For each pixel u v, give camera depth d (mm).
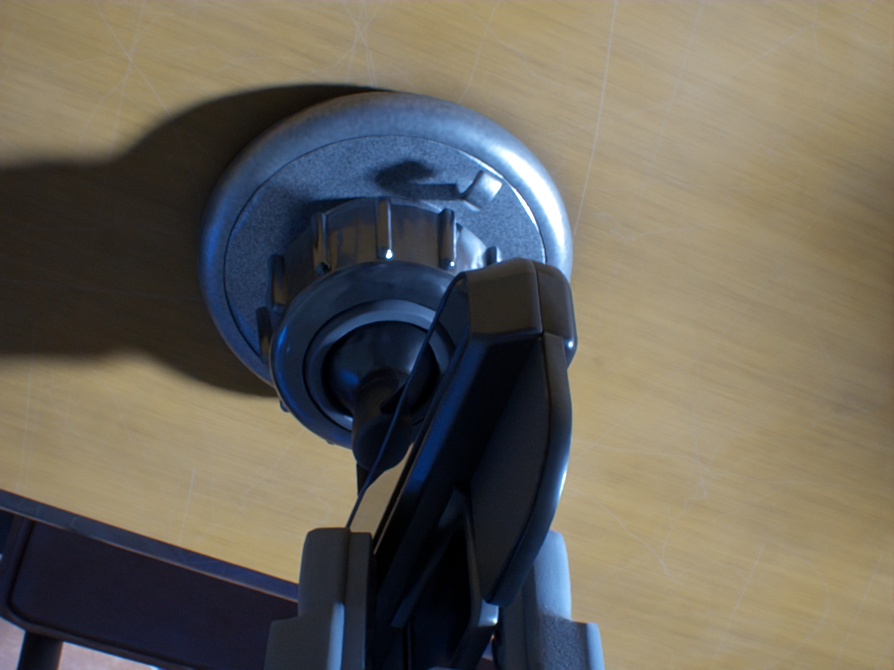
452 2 322
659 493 393
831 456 389
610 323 366
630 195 348
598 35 328
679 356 371
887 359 374
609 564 405
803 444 387
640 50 330
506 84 333
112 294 356
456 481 271
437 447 267
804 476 392
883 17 327
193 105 332
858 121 340
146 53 325
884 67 334
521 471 246
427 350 284
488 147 328
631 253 356
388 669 289
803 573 410
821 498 396
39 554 733
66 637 764
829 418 383
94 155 337
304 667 241
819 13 326
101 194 342
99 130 334
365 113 324
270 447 381
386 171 330
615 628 417
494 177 331
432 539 275
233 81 330
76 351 364
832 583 412
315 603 256
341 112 325
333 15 323
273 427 377
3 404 371
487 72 331
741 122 340
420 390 282
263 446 380
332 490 388
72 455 380
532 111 336
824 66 333
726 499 395
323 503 390
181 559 399
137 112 333
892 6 326
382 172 330
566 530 398
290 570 402
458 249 317
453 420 264
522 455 248
